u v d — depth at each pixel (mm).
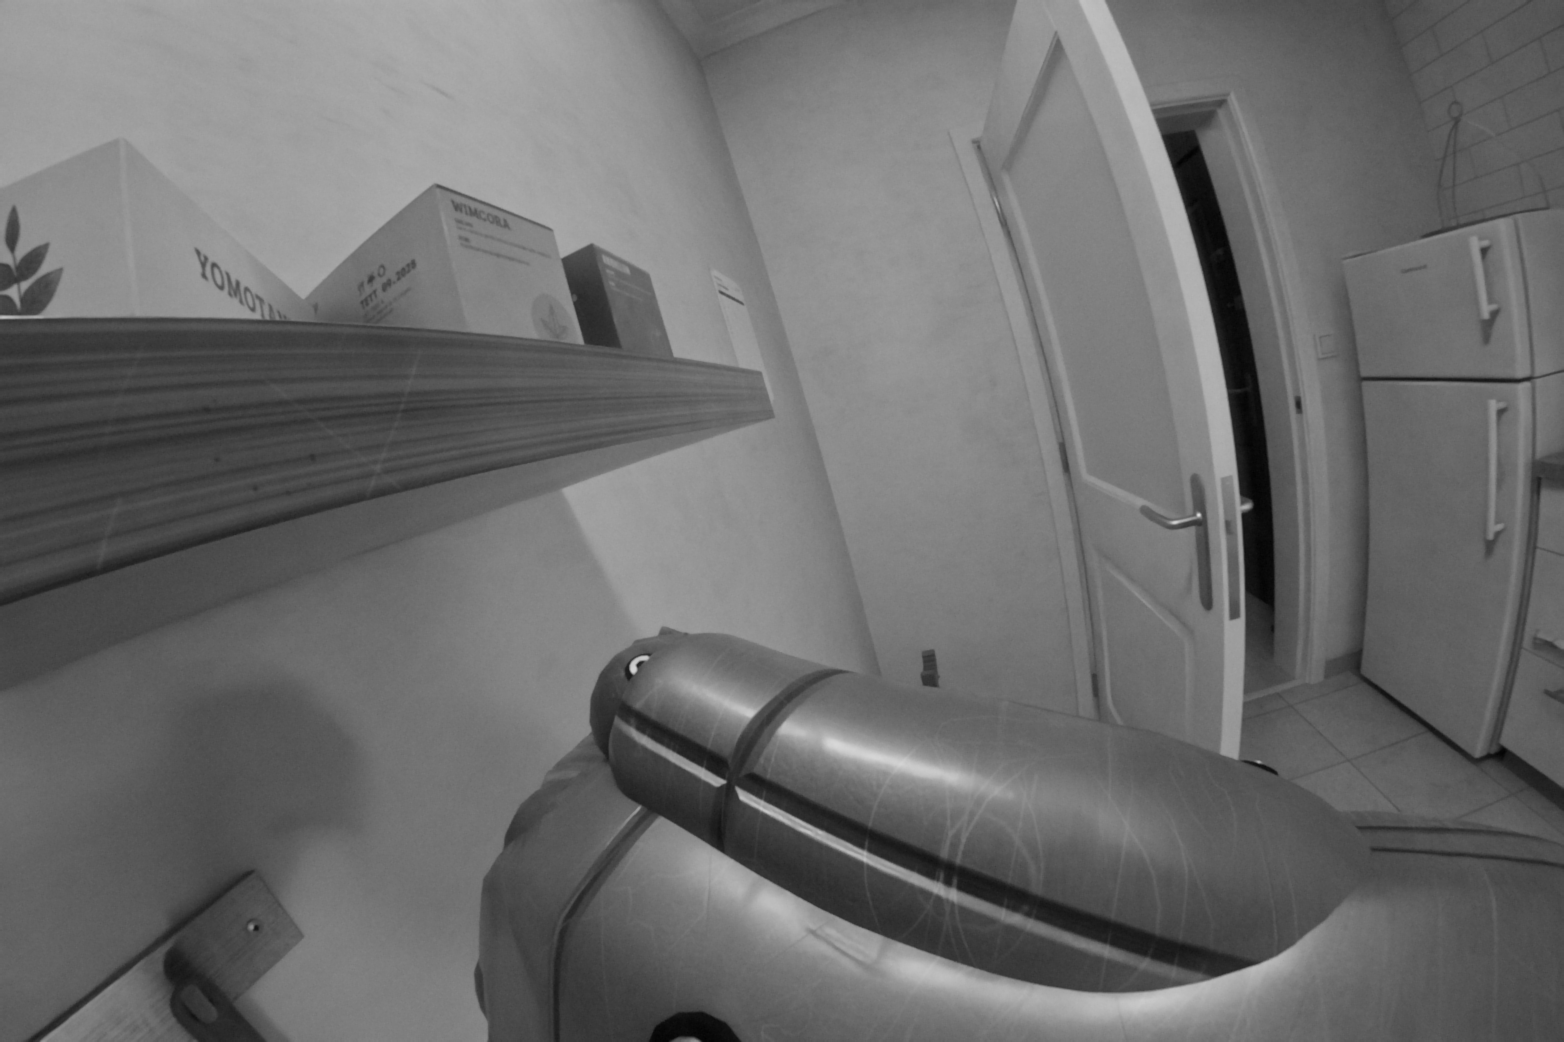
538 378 134
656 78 920
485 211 159
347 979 167
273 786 172
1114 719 1456
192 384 51
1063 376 1308
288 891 161
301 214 222
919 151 1340
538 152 476
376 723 233
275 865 160
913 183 1372
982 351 1463
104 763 109
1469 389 726
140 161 57
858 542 1701
